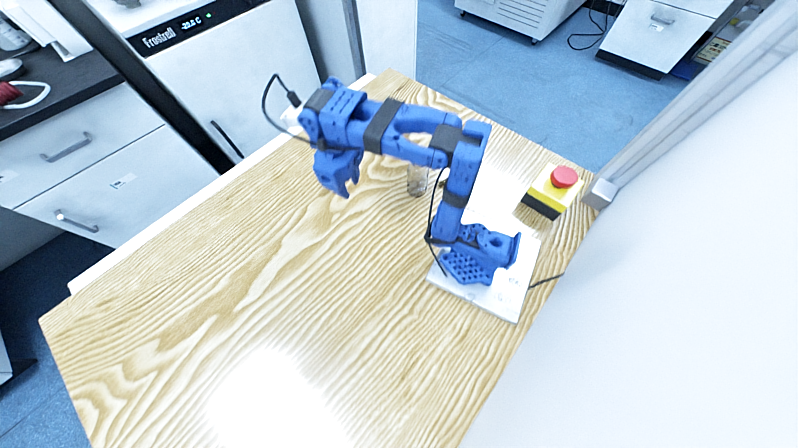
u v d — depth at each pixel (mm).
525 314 410
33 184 746
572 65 1936
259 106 1139
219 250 477
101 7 788
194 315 424
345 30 1039
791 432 92
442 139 244
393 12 1119
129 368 391
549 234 472
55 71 726
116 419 362
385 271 449
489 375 374
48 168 749
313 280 446
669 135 375
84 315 430
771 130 211
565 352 262
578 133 1622
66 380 386
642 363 169
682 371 142
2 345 1053
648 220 294
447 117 258
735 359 123
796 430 91
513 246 376
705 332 145
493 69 1942
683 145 350
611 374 186
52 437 987
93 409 369
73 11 1019
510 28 2051
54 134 719
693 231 212
